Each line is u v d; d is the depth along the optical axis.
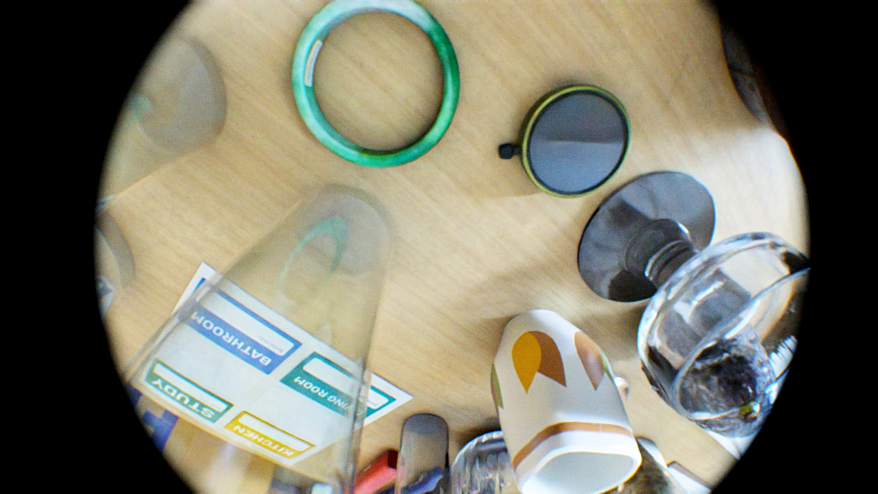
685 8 0.113
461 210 0.159
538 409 0.130
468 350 0.211
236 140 0.137
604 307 0.195
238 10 0.110
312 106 0.125
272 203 0.154
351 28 0.118
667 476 0.160
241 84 0.125
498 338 0.206
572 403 0.126
